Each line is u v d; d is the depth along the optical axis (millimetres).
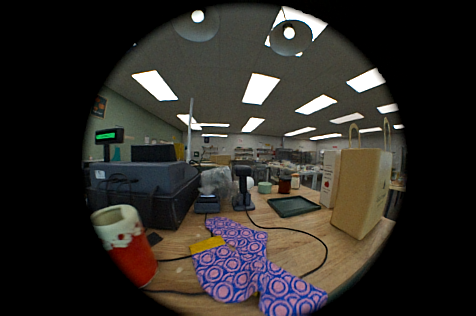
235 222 301
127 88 1488
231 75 1737
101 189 184
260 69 1555
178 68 1390
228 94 2445
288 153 7917
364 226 166
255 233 243
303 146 8269
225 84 2025
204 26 336
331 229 239
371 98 1519
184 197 310
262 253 177
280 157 7901
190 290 100
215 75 1714
